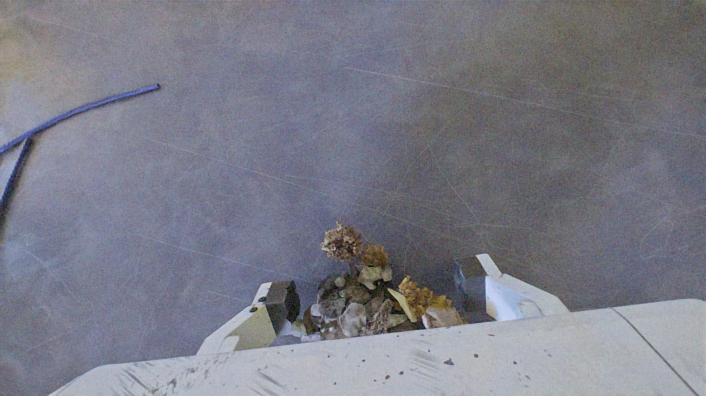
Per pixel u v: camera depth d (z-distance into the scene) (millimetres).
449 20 185
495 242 158
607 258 152
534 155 165
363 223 166
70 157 189
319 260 164
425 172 168
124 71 198
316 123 179
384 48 185
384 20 189
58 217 182
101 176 185
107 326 167
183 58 196
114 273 172
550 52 176
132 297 169
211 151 182
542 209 160
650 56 170
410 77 180
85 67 201
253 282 165
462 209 163
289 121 181
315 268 163
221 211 174
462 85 176
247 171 177
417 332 90
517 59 177
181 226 174
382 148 173
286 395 78
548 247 156
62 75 201
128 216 178
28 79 203
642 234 153
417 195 166
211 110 187
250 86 188
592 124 166
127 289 170
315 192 171
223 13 200
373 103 179
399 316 130
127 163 185
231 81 190
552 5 181
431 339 86
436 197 165
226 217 173
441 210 164
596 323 81
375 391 74
